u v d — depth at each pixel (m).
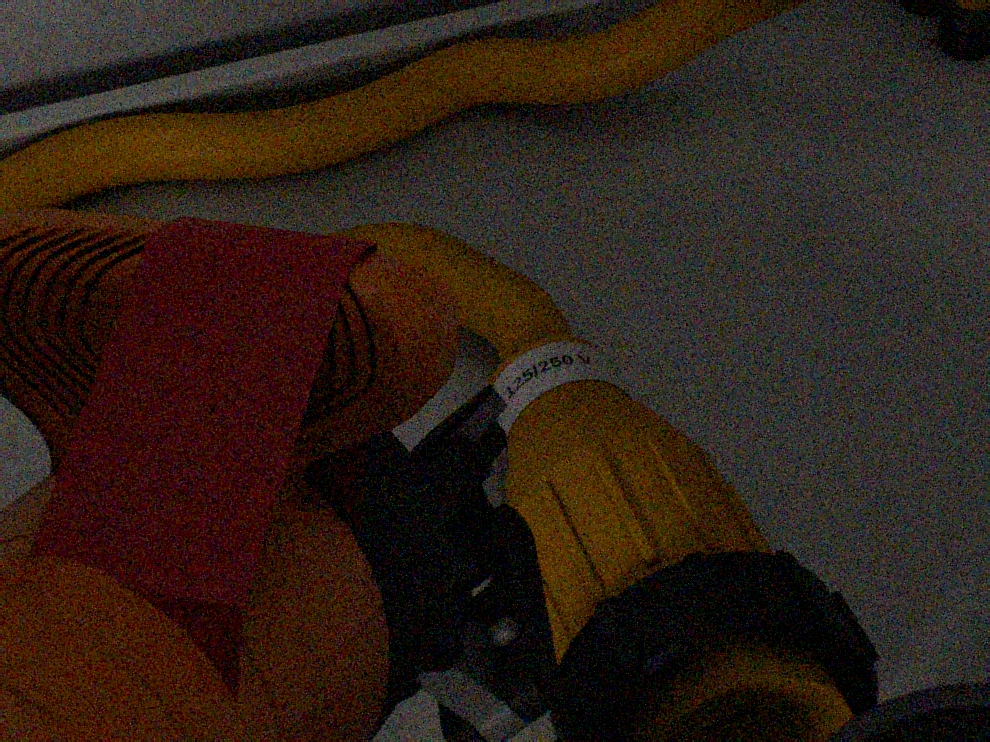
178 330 0.383
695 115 0.902
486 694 0.488
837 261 0.839
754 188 0.869
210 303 0.385
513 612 0.505
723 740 0.610
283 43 0.936
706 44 0.871
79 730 0.320
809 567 0.731
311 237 0.401
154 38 0.911
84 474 0.368
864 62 0.928
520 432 0.716
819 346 0.806
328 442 0.390
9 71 0.896
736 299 0.824
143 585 0.355
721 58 0.930
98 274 0.396
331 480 0.414
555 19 0.921
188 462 0.368
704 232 0.851
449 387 0.791
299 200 0.864
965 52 0.926
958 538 0.740
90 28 0.897
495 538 0.526
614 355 0.802
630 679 0.604
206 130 0.857
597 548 0.650
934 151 0.886
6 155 0.863
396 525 0.428
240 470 0.366
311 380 0.374
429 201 0.863
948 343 0.807
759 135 0.893
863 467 0.763
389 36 0.904
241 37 0.926
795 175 0.875
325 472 0.414
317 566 0.393
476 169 0.877
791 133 0.894
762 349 0.805
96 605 0.347
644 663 0.604
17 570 0.354
